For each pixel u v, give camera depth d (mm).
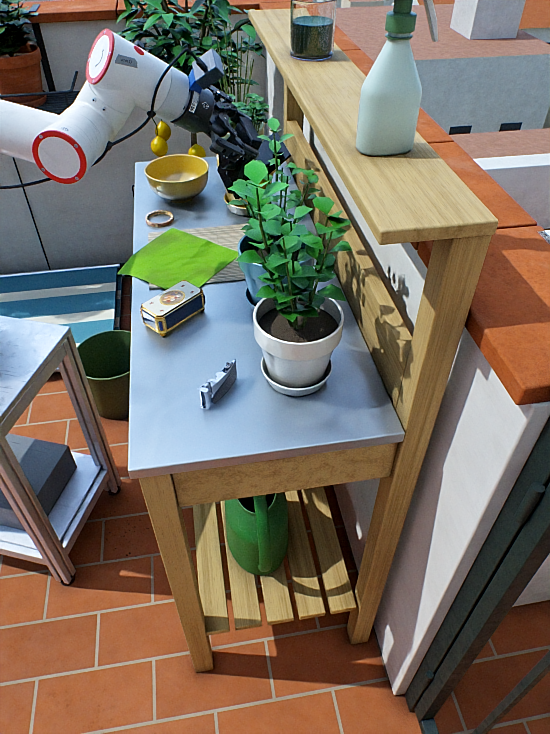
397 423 825
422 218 586
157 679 1343
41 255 2454
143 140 2189
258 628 1430
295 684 1335
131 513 1672
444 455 860
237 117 1026
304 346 769
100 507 1687
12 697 1314
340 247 705
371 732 1262
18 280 2389
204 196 1340
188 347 948
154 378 894
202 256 1142
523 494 694
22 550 1437
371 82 644
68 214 2346
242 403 855
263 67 2080
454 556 867
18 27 1752
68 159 806
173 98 875
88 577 1528
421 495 979
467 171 959
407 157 696
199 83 874
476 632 877
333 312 847
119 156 2216
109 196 2322
